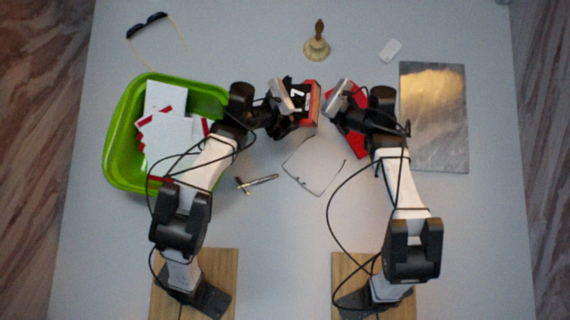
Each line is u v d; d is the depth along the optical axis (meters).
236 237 1.152
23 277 1.001
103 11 1.302
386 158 0.830
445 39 1.287
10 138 0.936
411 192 0.770
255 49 1.277
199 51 1.274
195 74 1.258
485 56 1.275
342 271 1.120
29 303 1.029
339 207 1.172
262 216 1.165
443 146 1.196
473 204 1.175
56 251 1.138
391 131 0.886
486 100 1.244
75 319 1.104
